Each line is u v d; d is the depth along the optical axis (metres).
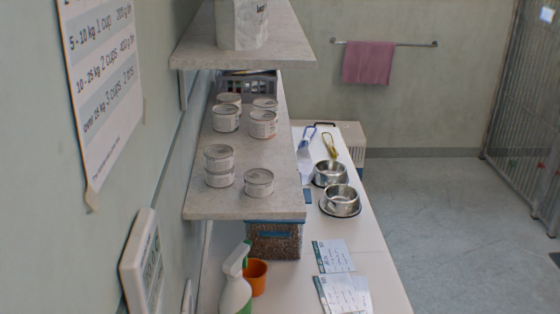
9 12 0.236
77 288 0.337
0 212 0.229
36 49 0.272
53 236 0.297
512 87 3.583
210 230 1.334
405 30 3.303
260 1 0.769
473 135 3.771
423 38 3.341
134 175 0.520
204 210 0.880
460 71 3.487
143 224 0.495
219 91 1.452
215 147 0.964
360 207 1.534
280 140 1.169
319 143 1.989
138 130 0.540
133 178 0.515
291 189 0.960
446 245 2.773
